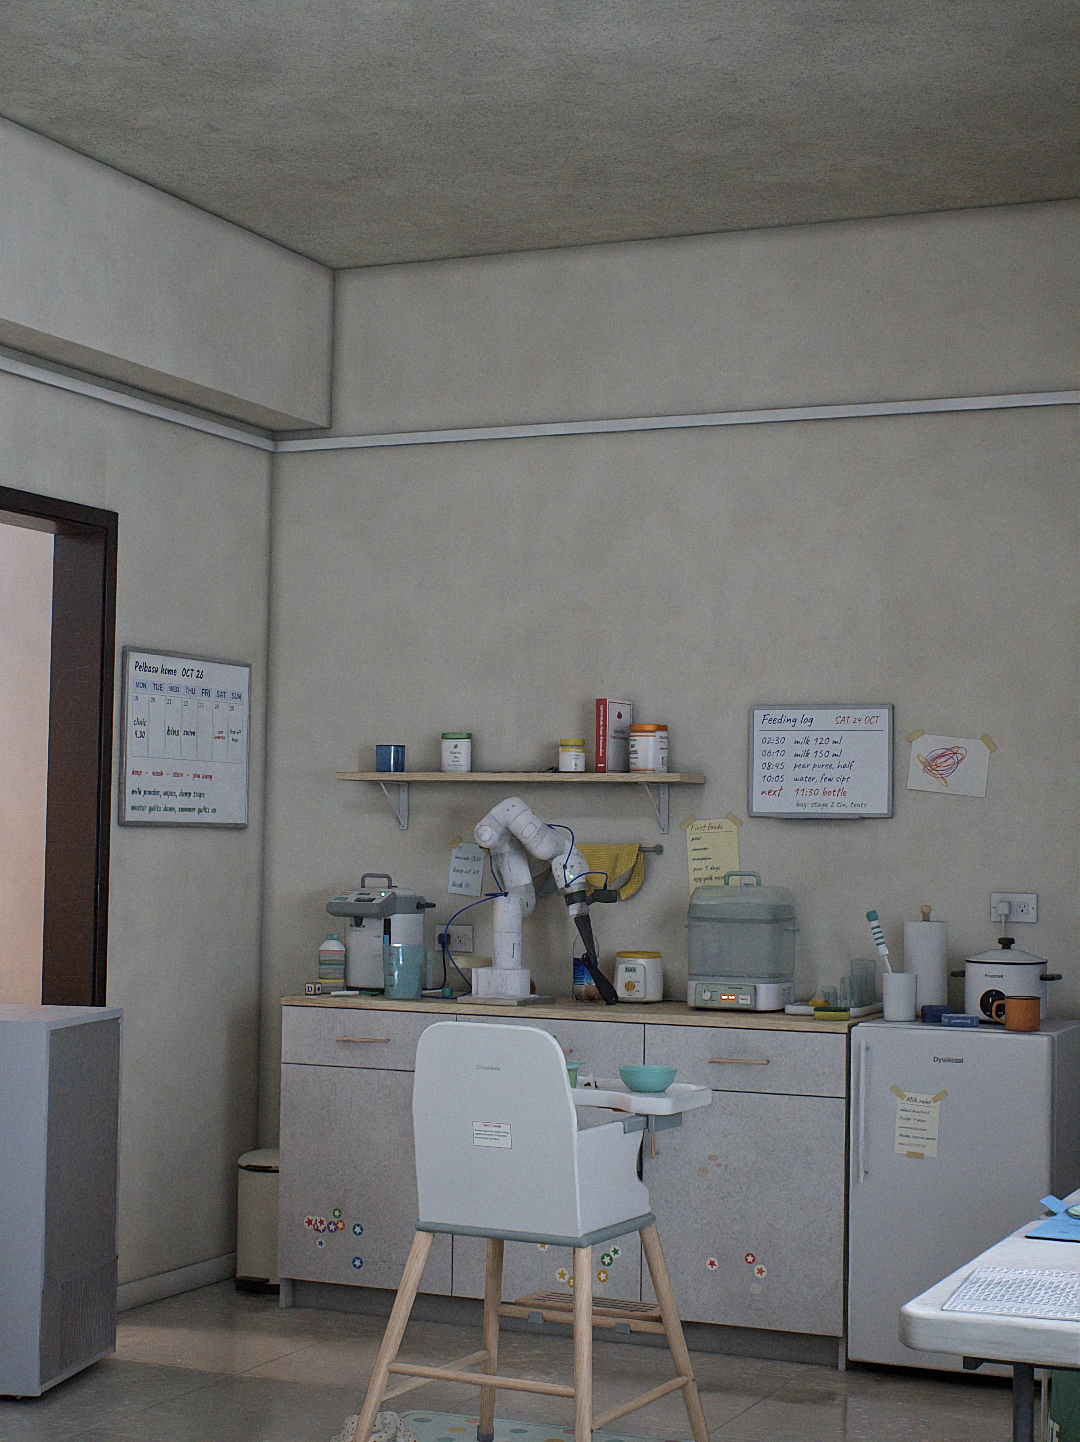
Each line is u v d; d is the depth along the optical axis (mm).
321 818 6865
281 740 6936
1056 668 5999
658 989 6262
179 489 6536
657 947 6408
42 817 6427
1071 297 6037
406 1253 6146
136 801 6309
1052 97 5227
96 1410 5160
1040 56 4955
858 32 4829
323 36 4906
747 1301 5753
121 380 6226
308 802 6886
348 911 6397
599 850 6421
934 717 6124
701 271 6466
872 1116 5608
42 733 6443
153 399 6420
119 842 6255
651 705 6455
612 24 4807
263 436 6954
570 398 6609
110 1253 5634
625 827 6467
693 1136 5836
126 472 6298
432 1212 4530
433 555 6761
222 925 6724
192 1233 6564
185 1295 6464
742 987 5968
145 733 6351
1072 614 5990
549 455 6626
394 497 6825
